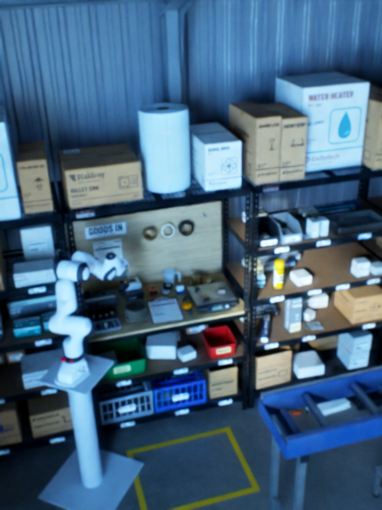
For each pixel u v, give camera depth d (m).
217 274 4.620
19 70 3.908
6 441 4.109
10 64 3.875
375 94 3.991
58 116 4.103
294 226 4.135
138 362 4.132
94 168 3.456
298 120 3.663
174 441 4.286
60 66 3.967
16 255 4.134
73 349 3.431
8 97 3.984
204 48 4.183
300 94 3.765
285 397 3.198
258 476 3.970
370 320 4.569
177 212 4.326
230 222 4.403
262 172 3.753
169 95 3.986
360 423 2.975
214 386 4.438
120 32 3.980
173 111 3.539
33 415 4.091
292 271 4.371
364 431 3.010
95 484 3.915
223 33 4.176
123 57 4.068
